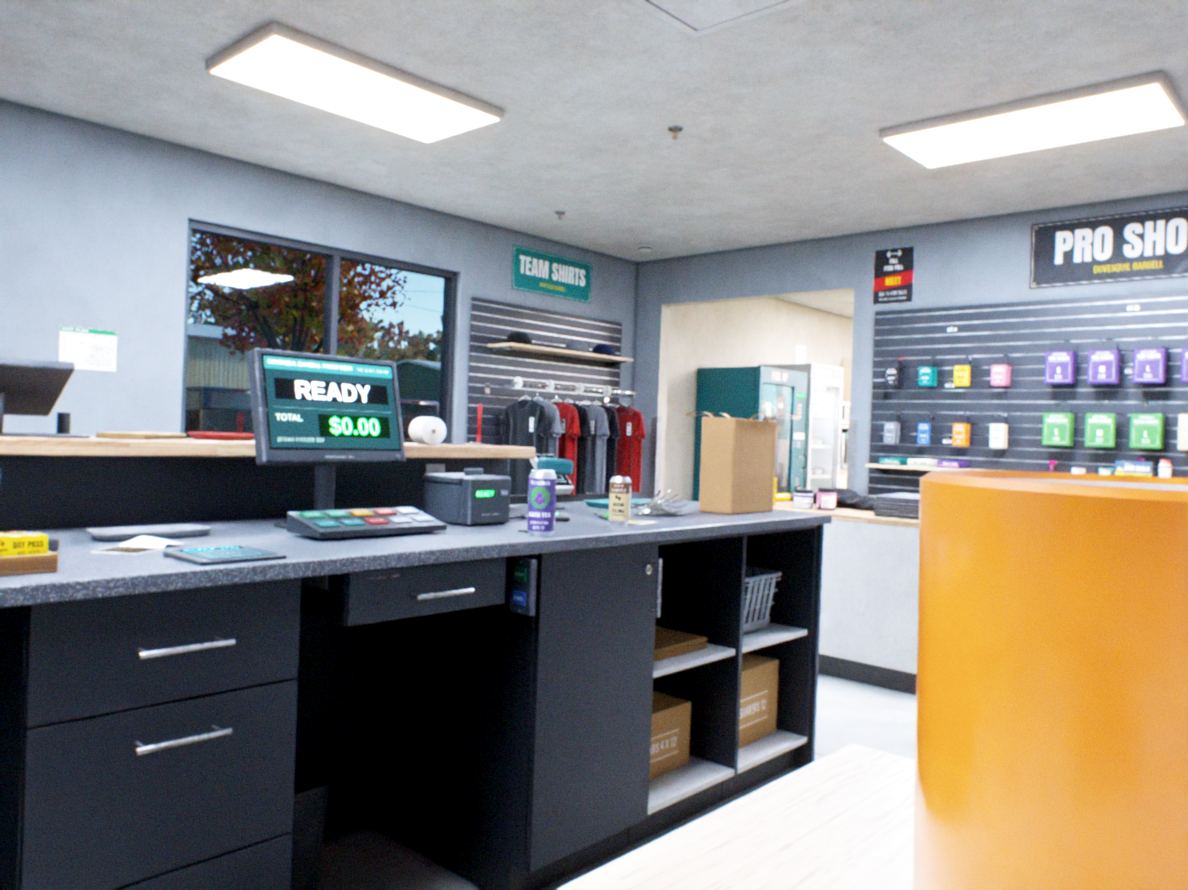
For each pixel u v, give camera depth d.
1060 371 5.505
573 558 2.204
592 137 4.696
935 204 5.744
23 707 1.353
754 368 8.326
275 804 1.641
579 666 2.232
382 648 2.551
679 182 5.469
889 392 6.404
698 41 3.506
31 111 4.524
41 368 1.870
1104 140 4.438
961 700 0.144
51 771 1.366
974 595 0.141
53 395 1.965
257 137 4.896
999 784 0.136
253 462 2.289
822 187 5.459
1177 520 0.118
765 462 3.103
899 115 4.213
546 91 4.083
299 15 3.406
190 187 5.123
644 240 7.138
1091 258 5.551
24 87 4.259
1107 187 5.225
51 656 1.361
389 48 3.677
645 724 2.433
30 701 1.342
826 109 4.173
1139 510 0.121
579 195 5.856
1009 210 5.817
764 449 3.098
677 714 2.780
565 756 2.205
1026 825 0.132
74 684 1.386
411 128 4.513
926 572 0.157
